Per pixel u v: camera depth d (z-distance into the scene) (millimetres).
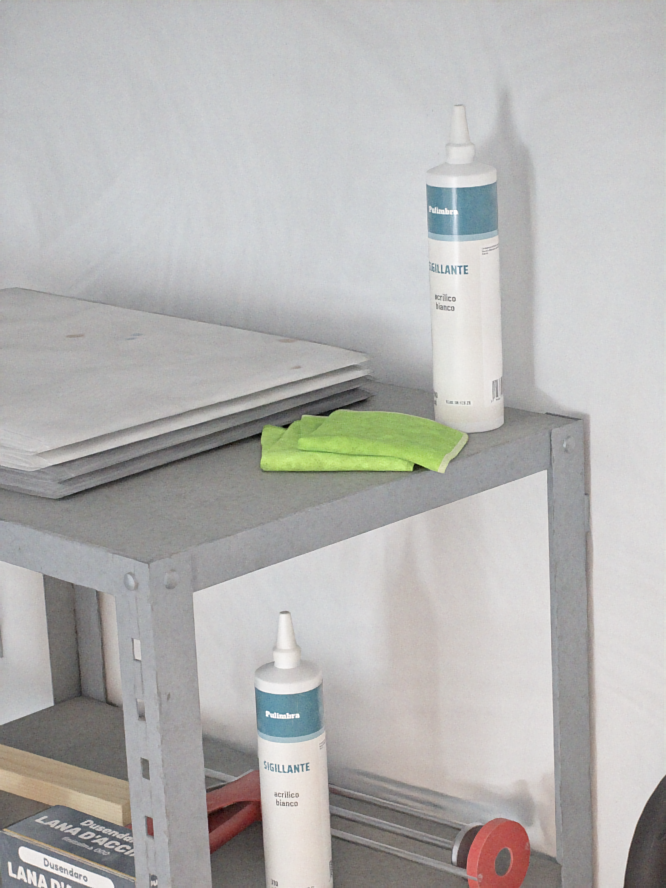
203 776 1590
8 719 2454
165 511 1632
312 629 2096
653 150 1727
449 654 1983
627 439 1800
